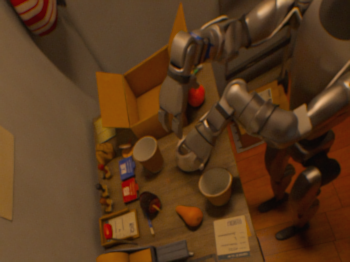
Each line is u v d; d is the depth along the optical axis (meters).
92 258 0.947
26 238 0.687
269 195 1.626
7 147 0.711
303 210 1.136
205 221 0.845
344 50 0.546
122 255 0.802
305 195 0.960
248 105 0.555
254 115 0.560
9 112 0.758
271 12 0.628
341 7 0.541
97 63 1.500
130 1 1.285
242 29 0.663
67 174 0.936
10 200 0.671
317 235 1.464
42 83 0.947
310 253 1.459
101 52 1.457
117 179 1.056
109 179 1.075
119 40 1.416
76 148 1.041
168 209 0.917
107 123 0.915
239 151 1.773
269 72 1.720
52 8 0.915
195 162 0.751
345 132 1.523
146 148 0.939
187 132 0.952
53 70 1.040
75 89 1.168
